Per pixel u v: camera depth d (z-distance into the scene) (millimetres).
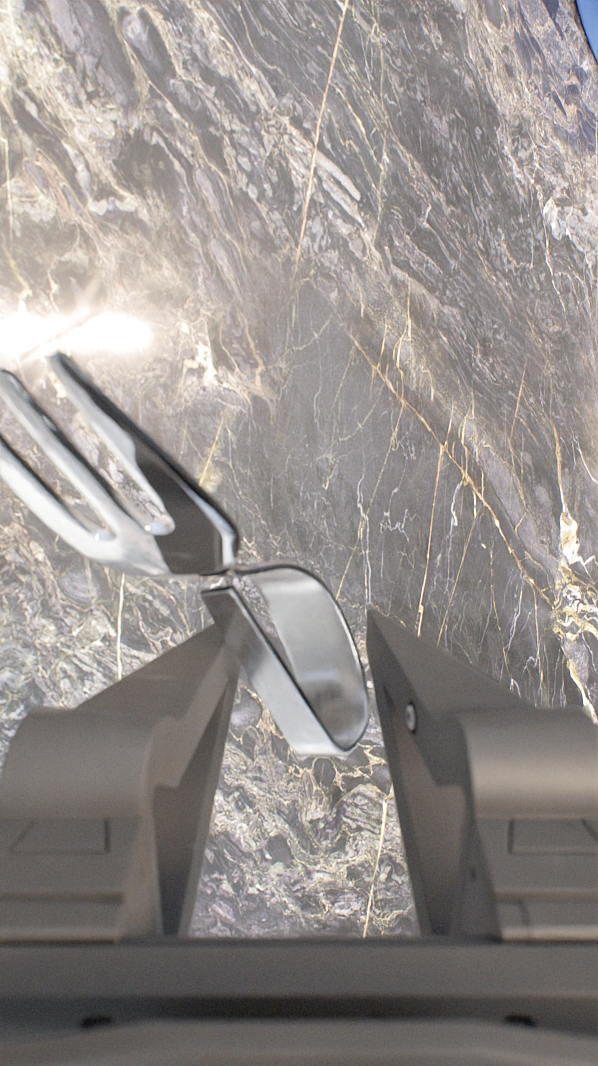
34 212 251
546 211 394
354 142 322
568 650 435
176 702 131
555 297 404
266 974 86
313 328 318
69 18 252
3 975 86
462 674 143
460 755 111
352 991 85
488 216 371
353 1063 66
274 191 302
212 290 290
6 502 253
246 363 301
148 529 124
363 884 359
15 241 248
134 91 267
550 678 428
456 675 142
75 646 270
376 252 333
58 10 250
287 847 332
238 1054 66
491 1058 66
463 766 109
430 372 357
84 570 270
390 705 160
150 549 129
